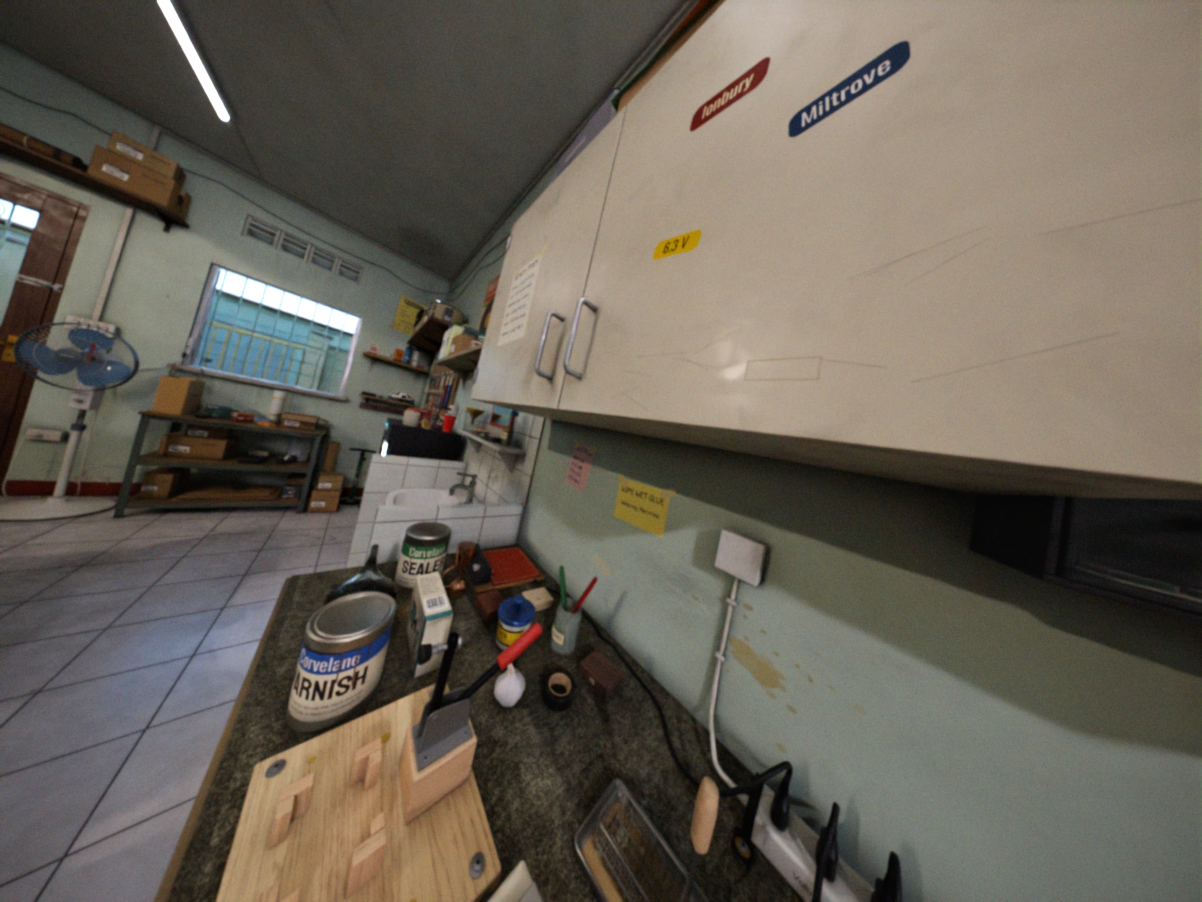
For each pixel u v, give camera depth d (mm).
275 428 2046
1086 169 118
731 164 265
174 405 1743
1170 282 100
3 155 1442
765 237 226
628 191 387
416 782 253
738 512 466
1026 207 129
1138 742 206
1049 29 133
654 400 281
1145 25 113
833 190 195
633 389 306
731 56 292
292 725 314
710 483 512
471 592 644
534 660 493
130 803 630
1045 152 128
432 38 1058
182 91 1488
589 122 678
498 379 620
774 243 220
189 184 1881
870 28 195
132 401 1827
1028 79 136
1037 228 126
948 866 254
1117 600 162
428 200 1962
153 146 1755
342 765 282
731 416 220
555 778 327
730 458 493
